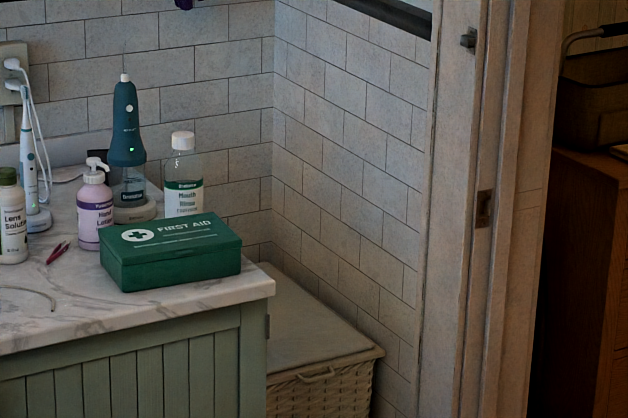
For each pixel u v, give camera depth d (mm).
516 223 2413
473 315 2435
